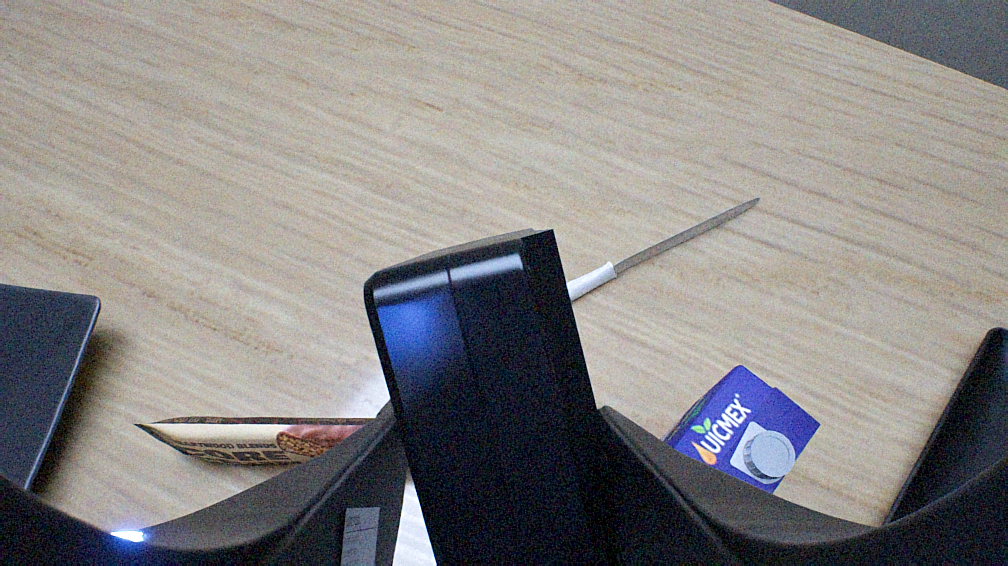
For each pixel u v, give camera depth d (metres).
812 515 0.074
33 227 0.476
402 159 0.497
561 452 0.122
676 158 0.494
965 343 0.427
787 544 0.056
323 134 0.508
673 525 0.084
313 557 0.078
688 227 0.468
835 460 0.396
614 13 0.560
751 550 0.063
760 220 0.469
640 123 0.508
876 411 0.409
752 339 0.431
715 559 0.069
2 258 0.466
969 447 0.388
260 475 0.398
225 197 0.485
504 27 0.554
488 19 0.559
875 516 0.382
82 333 0.393
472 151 0.499
